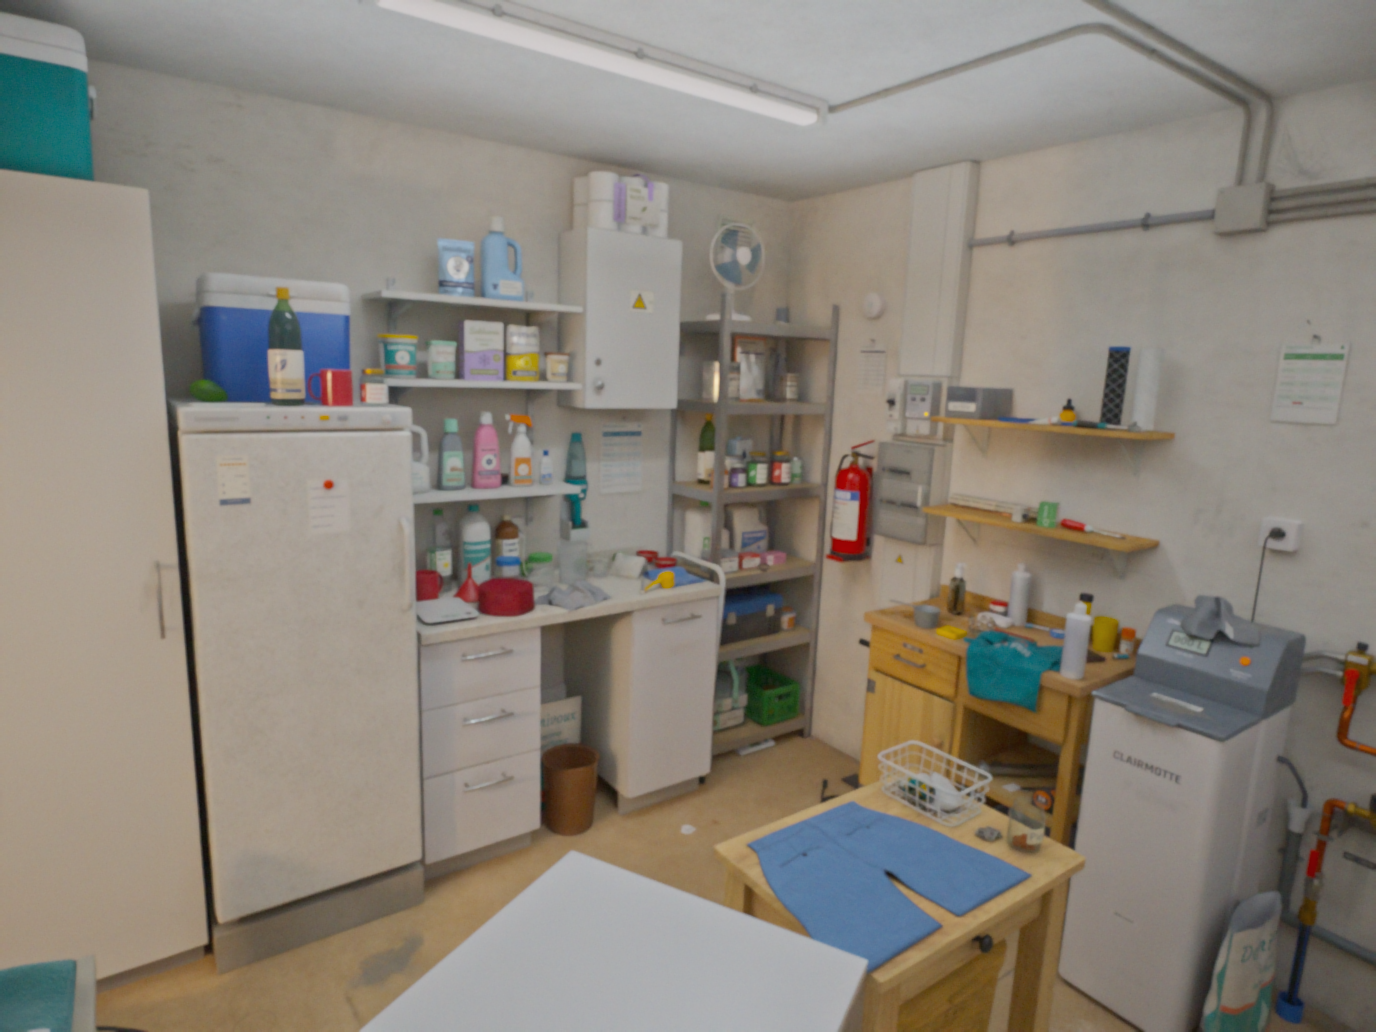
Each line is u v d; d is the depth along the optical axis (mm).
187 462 1942
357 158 2589
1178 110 2261
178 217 2341
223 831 2128
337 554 2179
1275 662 2030
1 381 1764
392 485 2233
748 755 3587
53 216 1769
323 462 2119
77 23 1935
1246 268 2232
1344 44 1796
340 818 2305
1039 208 2705
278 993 2152
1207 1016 1987
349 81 2271
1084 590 2678
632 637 2884
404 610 2302
